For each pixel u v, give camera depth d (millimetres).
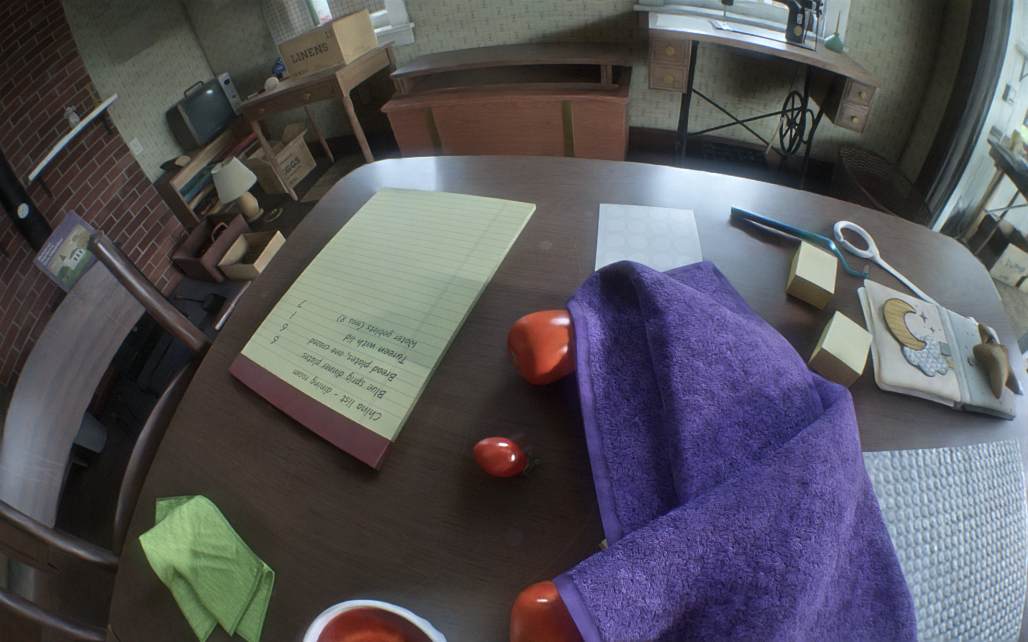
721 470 186
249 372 310
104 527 866
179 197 1596
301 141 2083
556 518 221
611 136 1366
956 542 132
